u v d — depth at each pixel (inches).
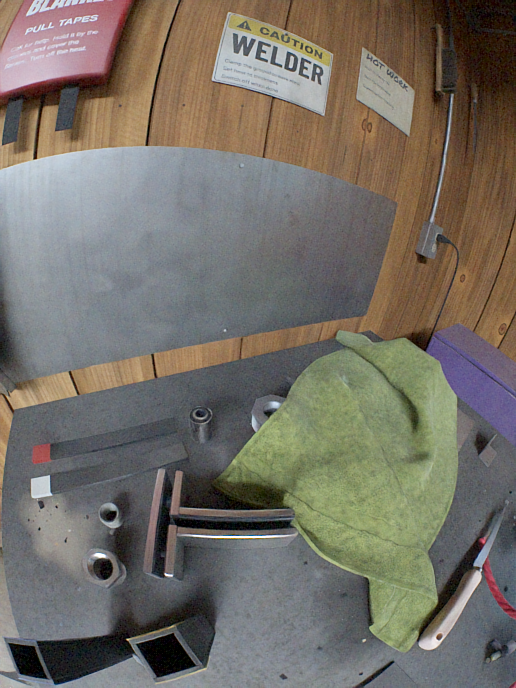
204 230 14.43
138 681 2.26
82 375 14.98
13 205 7.15
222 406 14.74
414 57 10.32
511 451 12.81
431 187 22.55
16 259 8.78
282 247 18.02
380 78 11.58
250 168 13.34
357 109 13.28
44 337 12.04
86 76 4.59
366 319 29.51
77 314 12.76
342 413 14.34
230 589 6.59
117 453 10.72
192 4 3.95
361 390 16.90
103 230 11.17
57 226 9.46
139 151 9.65
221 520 7.68
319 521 9.28
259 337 22.02
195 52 6.87
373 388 17.32
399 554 7.46
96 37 3.05
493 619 3.31
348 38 8.32
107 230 11.30
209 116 10.16
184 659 2.20
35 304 10.76
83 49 3.24
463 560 6.91
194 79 8.18
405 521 8.64
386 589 6.12
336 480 10.72
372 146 16.06
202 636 3.16
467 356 21.00
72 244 10.53
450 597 5.42
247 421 14.06
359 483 10.32
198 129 10.43
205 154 11.56
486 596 4.68
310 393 16.10
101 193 9.94
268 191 14.88
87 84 5.29
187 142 10.66
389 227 22.63
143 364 17.40
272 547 8.28
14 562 4.13
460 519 8.98
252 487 10.47
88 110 6.63
